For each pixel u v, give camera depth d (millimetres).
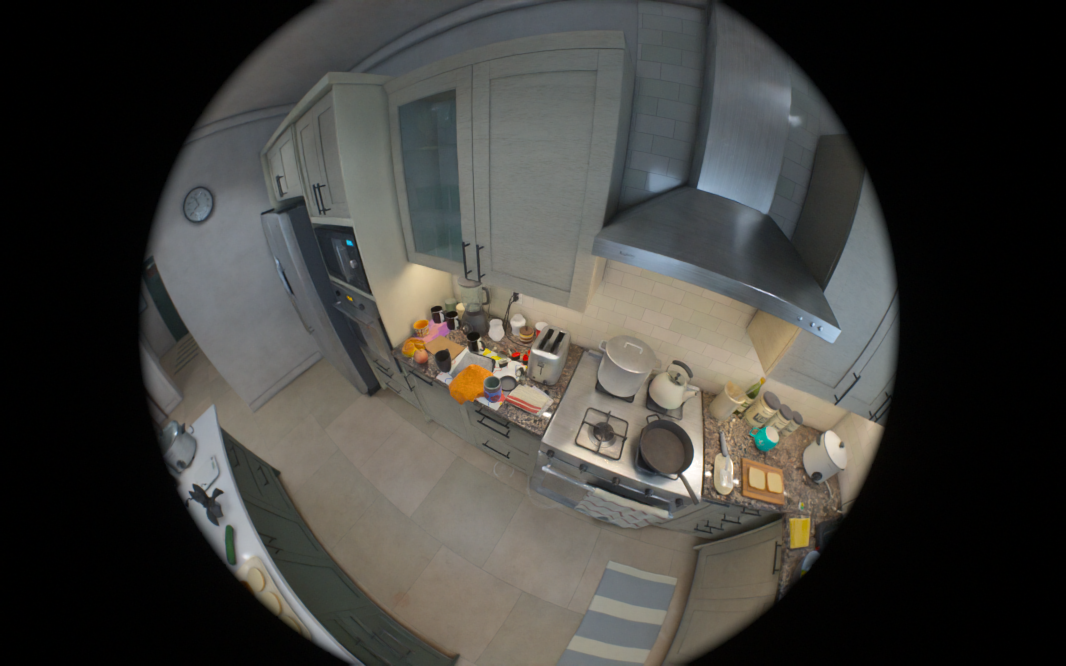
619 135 547
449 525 1252
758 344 720
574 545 1170
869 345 293
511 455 1421
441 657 461
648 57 493
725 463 768
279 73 548
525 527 1276
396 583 875
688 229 503
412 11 498
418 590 868
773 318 650
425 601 817
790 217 533
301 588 391
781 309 385
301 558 587
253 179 1126
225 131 670
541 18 529
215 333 1163
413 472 1527
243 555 282
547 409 1057
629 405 1084
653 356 1029
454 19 589
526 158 673
